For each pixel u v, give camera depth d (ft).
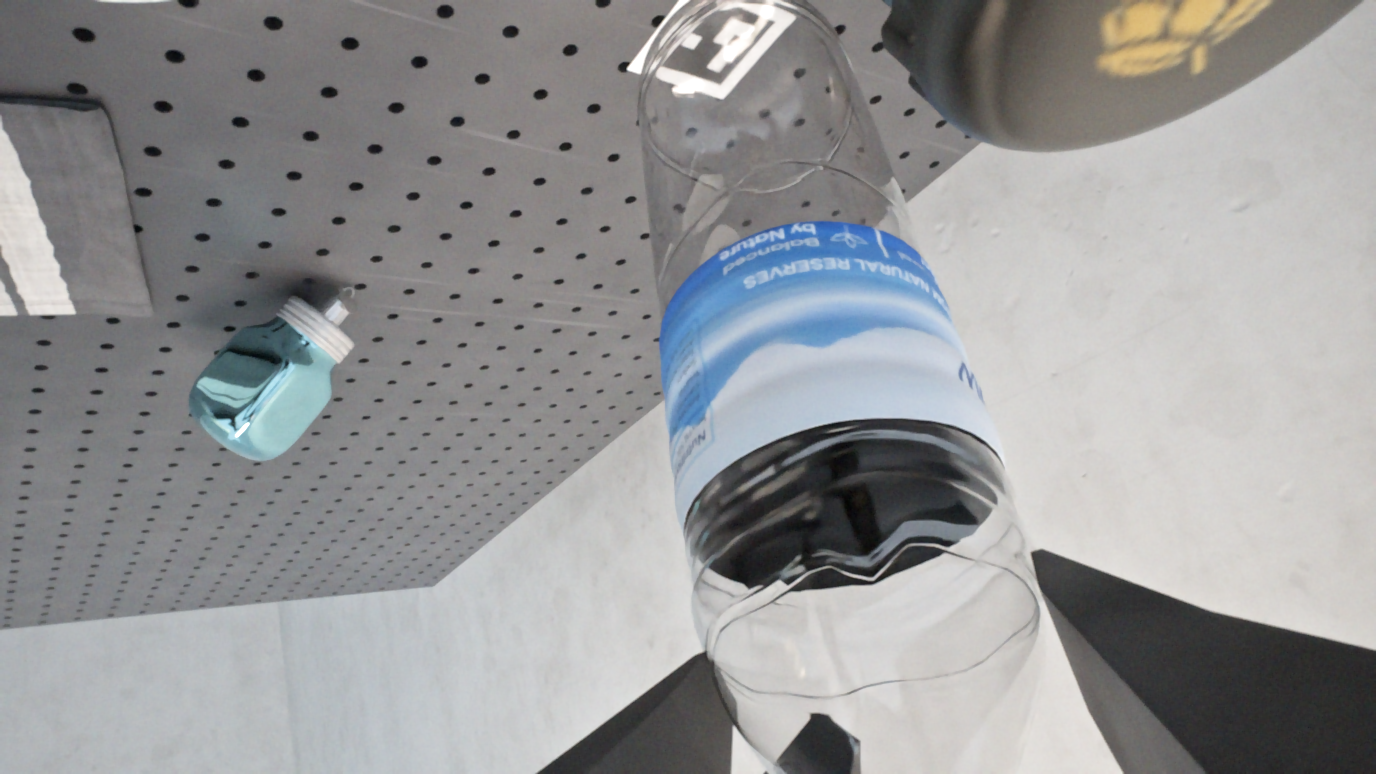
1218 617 0.237
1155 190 1.786
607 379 2.102
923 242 2.240
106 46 0.970
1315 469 1.562
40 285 1.272
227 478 2.059
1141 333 1.806
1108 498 1.857
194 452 1.897
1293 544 1.588
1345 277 1.531
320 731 6.311
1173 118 0.173
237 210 1.257
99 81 1.008
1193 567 1.721
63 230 1.182
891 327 0.414
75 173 1.096
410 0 1.016
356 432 2.029
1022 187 2.022
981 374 2.104
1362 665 0.187
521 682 3.913
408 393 1.905
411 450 2.185
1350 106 1.529
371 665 5.466
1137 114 0.168
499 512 2.802
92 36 0.963
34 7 0.910
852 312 0.418
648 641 3.160
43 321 1.369
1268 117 1.627
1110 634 0.254
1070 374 1.927
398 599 5.108
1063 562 0.339
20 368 1.465
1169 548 1.757
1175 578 1.748
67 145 1.054
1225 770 0.169
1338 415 1.536
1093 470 1.884
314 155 1.199
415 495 2.475
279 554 2.632
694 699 0.394
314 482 2.211
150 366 1.557
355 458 2.142
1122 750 0.287
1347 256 1.529
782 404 0.391
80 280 1.282
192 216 1.244
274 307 1.493
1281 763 0.164
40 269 1.241
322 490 2.271
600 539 3.416
